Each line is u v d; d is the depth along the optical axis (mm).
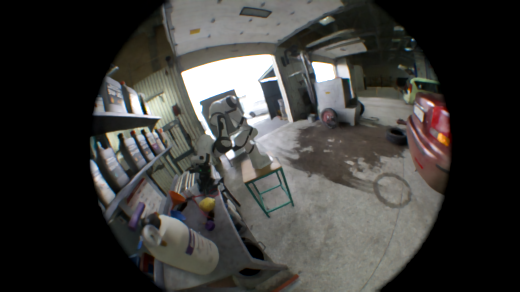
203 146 533
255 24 1487
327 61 5132
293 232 963
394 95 4588
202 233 349
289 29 1934
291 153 2432
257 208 1404
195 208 505
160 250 103
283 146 2847
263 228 1102
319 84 2807
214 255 232
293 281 482
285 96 4057
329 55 4710
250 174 998
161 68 1519
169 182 2306
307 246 773
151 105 1666
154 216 155
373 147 1602
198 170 461
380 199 819
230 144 575
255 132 973
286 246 837
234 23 1259
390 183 888
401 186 746
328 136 2570
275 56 3276
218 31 1337
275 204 1389
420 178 588
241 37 1900
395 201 671
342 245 641
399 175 876
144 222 120
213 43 1705
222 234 341
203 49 1748
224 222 397
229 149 576
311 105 4836
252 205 1474
